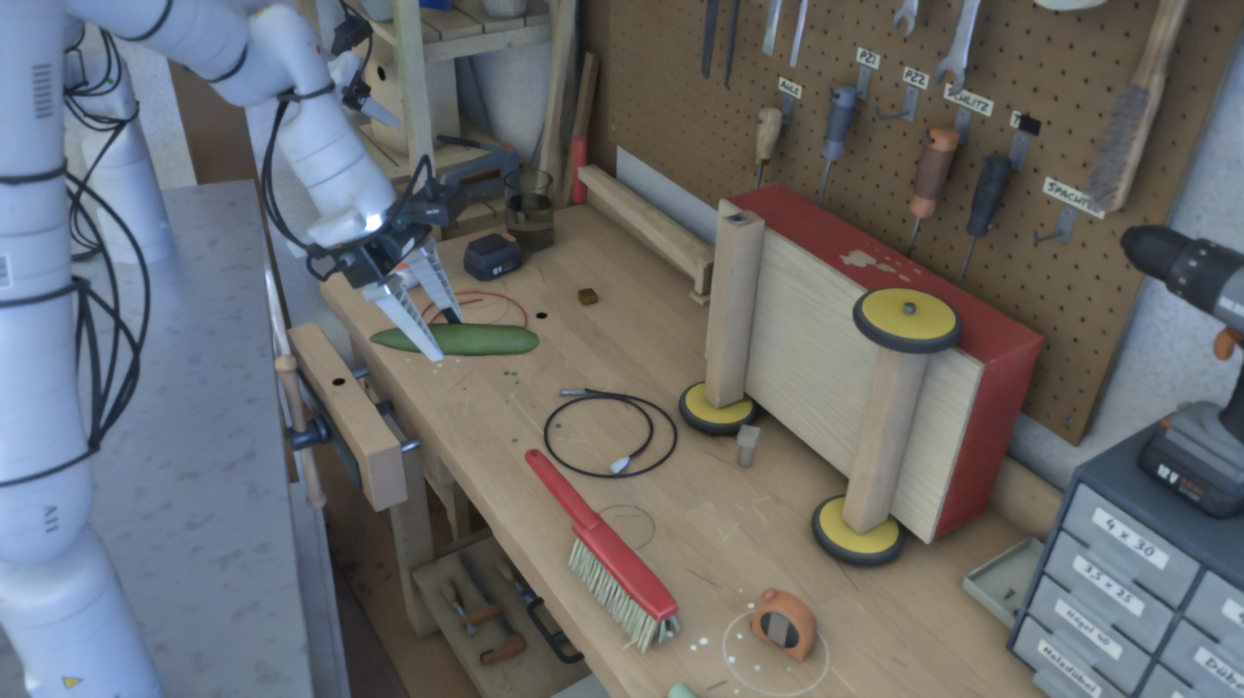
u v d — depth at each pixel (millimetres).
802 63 1265
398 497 1331
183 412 1281
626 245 1728
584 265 1668
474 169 1869
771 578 1110
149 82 2001
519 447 1283
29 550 732
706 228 1609
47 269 670
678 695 951
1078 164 976
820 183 1306
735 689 989
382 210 942
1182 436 840
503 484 1225
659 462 1258
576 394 1373
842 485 1237
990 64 1027
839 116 1178
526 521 1174
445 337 1020
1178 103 874
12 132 620
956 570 1126
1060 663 975
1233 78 851
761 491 1225
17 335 670
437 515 2393
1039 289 1061
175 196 1780
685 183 1578
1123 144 884
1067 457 1128
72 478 741
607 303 1572
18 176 630
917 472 1079
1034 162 1018
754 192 1260
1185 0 806
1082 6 870
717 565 1124
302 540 2117
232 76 849
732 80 1397
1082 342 1035
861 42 1169
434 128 2095
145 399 1301
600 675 1039
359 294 1578
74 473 742
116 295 790
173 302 1494
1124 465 890
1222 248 793
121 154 1479
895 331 945
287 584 1050
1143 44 885
